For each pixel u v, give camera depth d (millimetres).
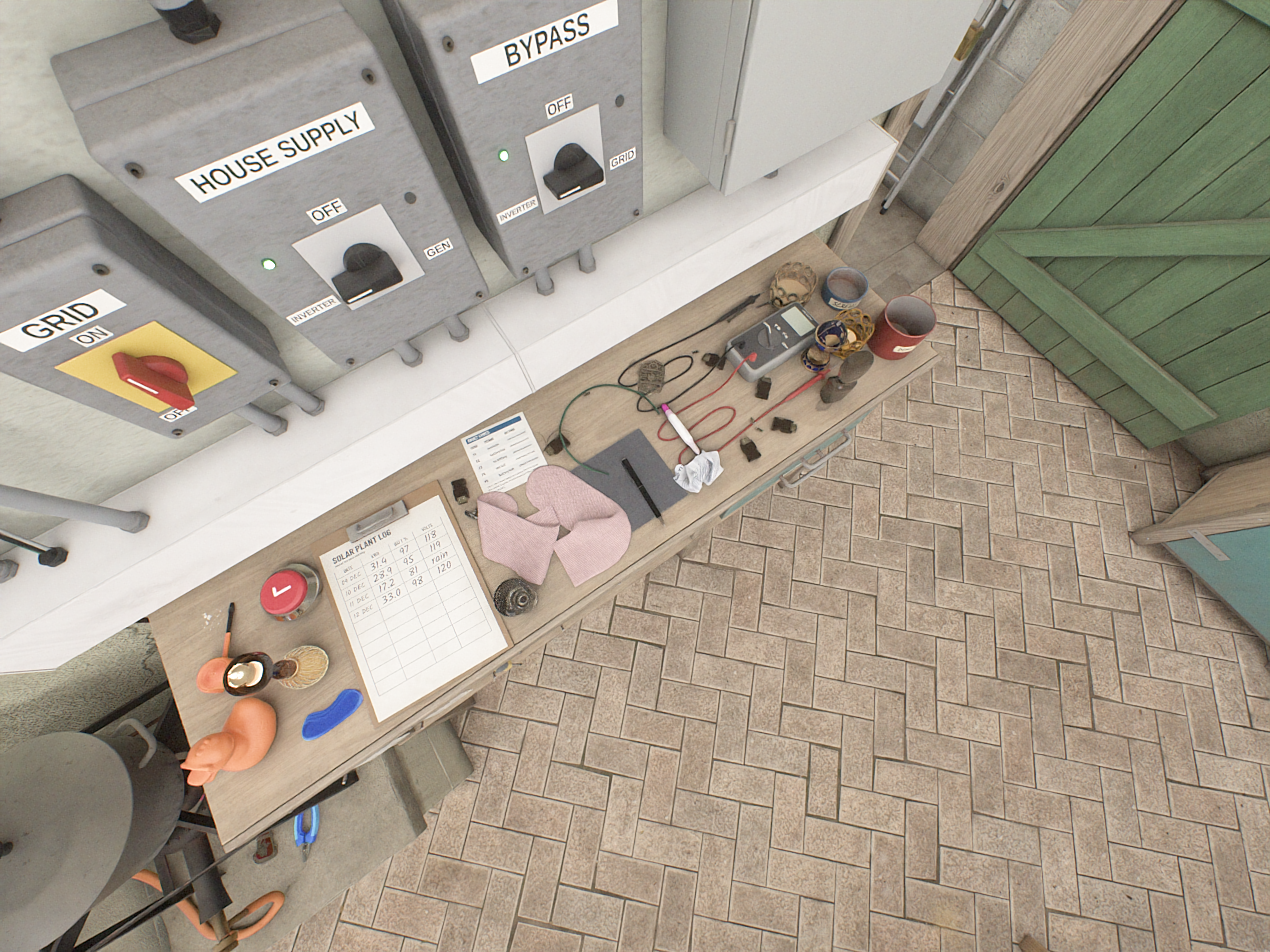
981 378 1816
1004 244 1709
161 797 714
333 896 963
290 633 693
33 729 823
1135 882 1297
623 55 357
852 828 1339
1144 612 1532
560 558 725
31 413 405
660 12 440
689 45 442
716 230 641
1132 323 1535
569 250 487
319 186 310
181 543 503
